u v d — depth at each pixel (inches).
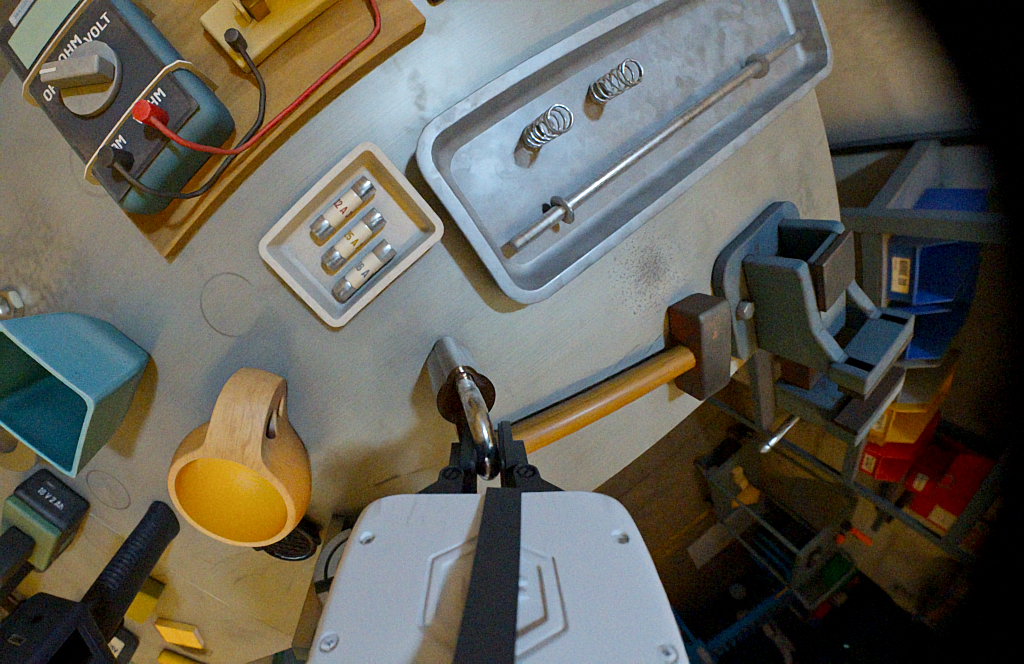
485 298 9.55
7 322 4.88
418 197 7.60
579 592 2.65
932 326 13.85
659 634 2.09
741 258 9.48
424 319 9.55
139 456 9.97
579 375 10.87
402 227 8.52
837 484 40.47
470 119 7.16
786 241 9.17
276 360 9.42
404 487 11.59
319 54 6.37
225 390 7.00
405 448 10.99
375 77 7.19
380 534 3.80
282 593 13.28
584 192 7.99
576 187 8.61
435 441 11.03
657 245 9.60
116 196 5.44
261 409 7.10
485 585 2.76
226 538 7.93
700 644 76.36
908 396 16.10
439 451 11.20
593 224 8.91
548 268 8.87
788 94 7.15
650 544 75.77
